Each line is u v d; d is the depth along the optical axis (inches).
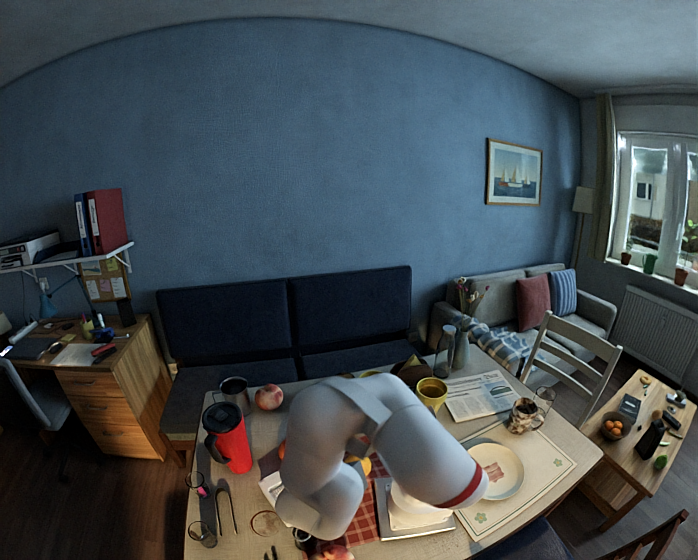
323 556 13.43
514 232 80.27
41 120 37.85
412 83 59.47
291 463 11.40
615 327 69.10
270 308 61.40
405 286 68.84
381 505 19.33
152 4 31.93
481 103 65.21
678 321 43.61
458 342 38.24
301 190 60.83
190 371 56.46
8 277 43.84
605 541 17.59
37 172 41.25
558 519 27.74
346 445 11.71
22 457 29.88
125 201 50.96
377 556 14.76
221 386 31.12
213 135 52.59
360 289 65.88
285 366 60.26
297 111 55.57
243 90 51.32
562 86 68.20
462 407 31.09
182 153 51.87
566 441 22.09
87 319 45.77
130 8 30.35
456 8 41.15
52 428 30.37
